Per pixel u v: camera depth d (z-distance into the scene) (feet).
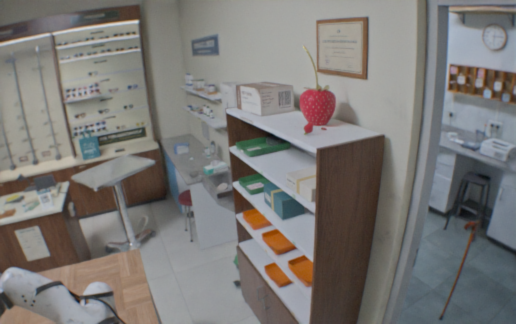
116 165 9.501
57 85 11.053
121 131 12.925
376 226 4.412
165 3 11.993
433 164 3.673
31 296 2.201
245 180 6.398
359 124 4.319
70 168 11.189
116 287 4.468
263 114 5.080
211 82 10.103
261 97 4.963
